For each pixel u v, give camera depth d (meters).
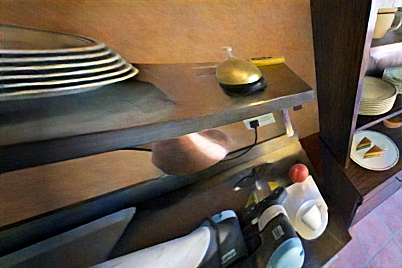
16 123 0.197
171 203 0.555
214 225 0.278
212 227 0.274
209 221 0.284
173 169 0.316
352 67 0.375
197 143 0.324
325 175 1.169
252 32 0.425
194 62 0.405
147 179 0.538
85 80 0.233
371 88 0.630
